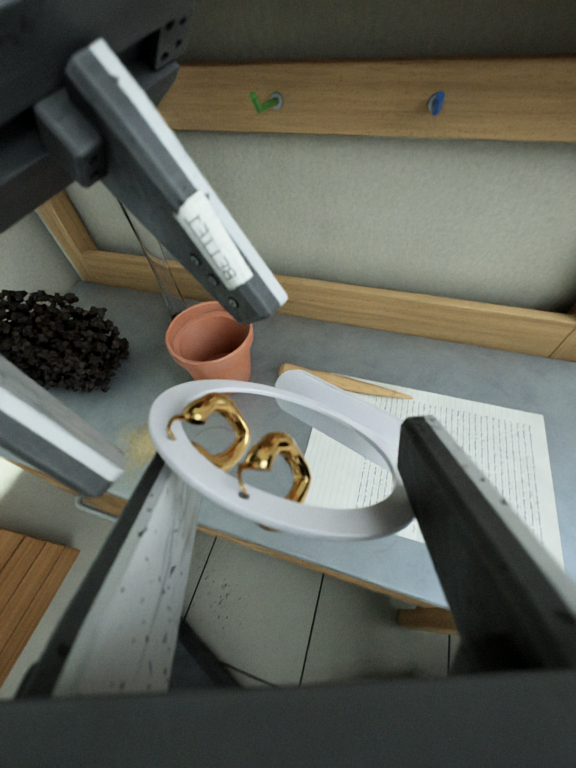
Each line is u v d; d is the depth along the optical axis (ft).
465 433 1.447
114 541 0.209
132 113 0.207
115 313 2.089
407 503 0.301
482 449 1.400
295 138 1.355
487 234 1.424
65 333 1.594
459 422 1.479
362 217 1.529
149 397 1.692
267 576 3.663
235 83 1.176
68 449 0.216
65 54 0.194
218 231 0.245
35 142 0.248
